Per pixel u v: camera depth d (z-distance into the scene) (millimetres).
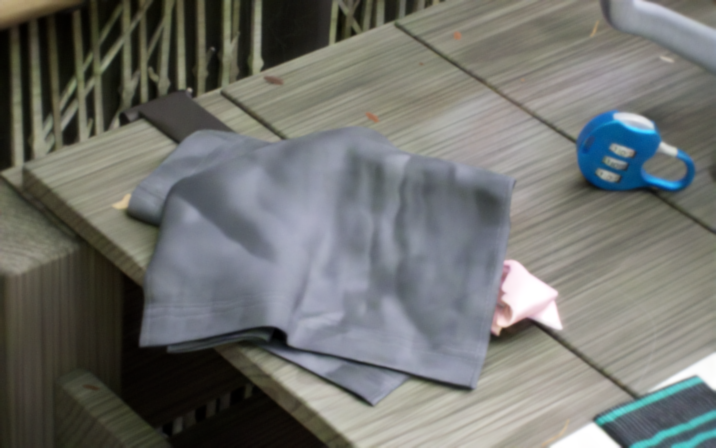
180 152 1019
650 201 1042
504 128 1086
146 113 1068
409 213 971
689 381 925
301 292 942
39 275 1002
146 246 981
